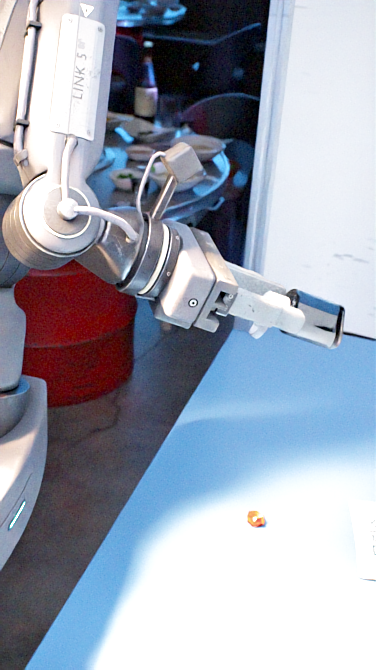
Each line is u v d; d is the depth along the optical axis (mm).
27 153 684
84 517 2208
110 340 2644
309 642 843
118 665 804
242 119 3419
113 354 2683
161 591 891
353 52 1231
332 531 990
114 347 2674
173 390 2770
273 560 942
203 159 2576
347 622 869
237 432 1153
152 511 1001
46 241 663
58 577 2017
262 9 6135
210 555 943
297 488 1056
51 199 663
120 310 2638
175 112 2835
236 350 1349
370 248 1352
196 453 1106
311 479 1073
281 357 1338
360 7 1202
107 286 2543
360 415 1208
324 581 918
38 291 2449
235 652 827
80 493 2291
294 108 1286
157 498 1022
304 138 1302
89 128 690
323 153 1304
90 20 701
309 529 991
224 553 947
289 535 979
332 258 1379
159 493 1031
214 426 1162
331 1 1207
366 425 1187
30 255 690
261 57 5872
